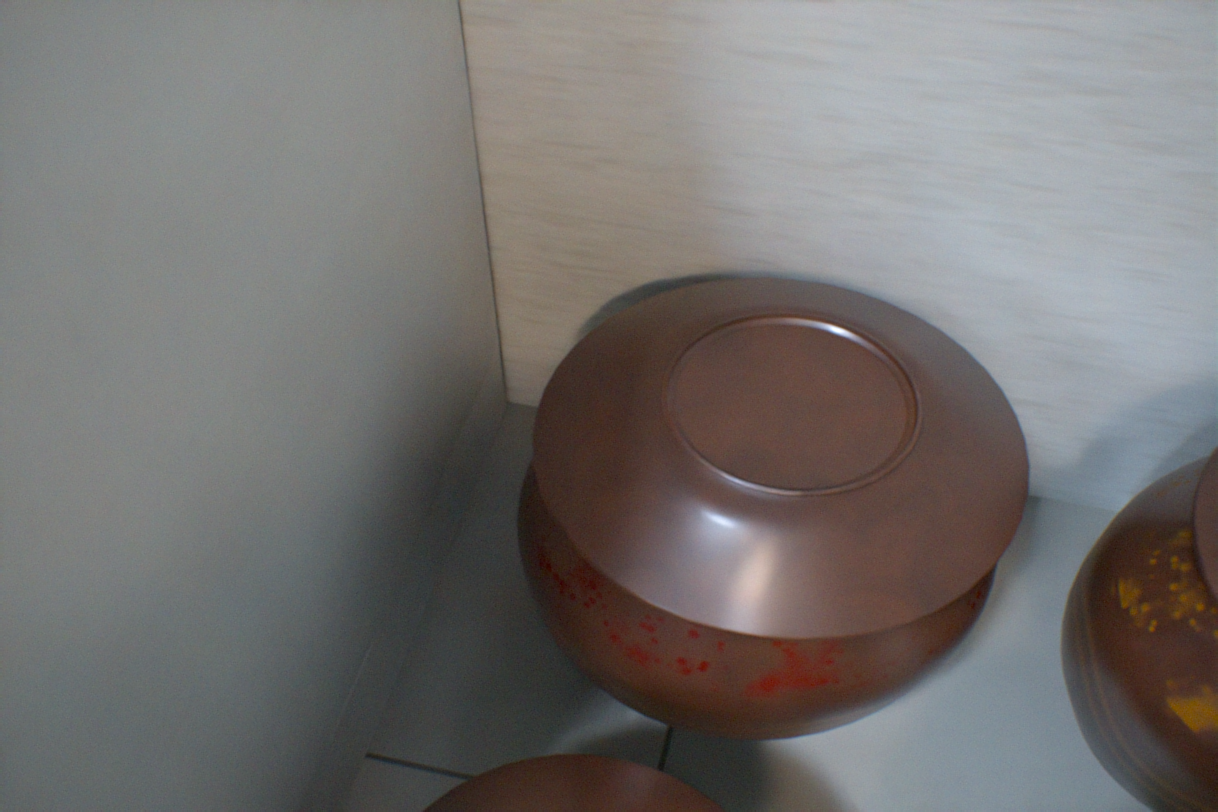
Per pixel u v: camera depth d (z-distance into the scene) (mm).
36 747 305
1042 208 524
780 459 465
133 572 333
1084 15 434
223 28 309
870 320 523
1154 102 461
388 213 467
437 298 563
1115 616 534
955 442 482
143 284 301
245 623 425
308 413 435
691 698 514
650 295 646
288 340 400
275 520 429
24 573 280
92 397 290
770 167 539
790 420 476
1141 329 581
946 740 649
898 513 460
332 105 389
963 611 524
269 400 397
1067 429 672
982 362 633
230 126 325
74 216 265
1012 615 695
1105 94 463
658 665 509
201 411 350
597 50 500
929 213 542
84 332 280
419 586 668
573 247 623
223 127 321
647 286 639
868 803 628
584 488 482
